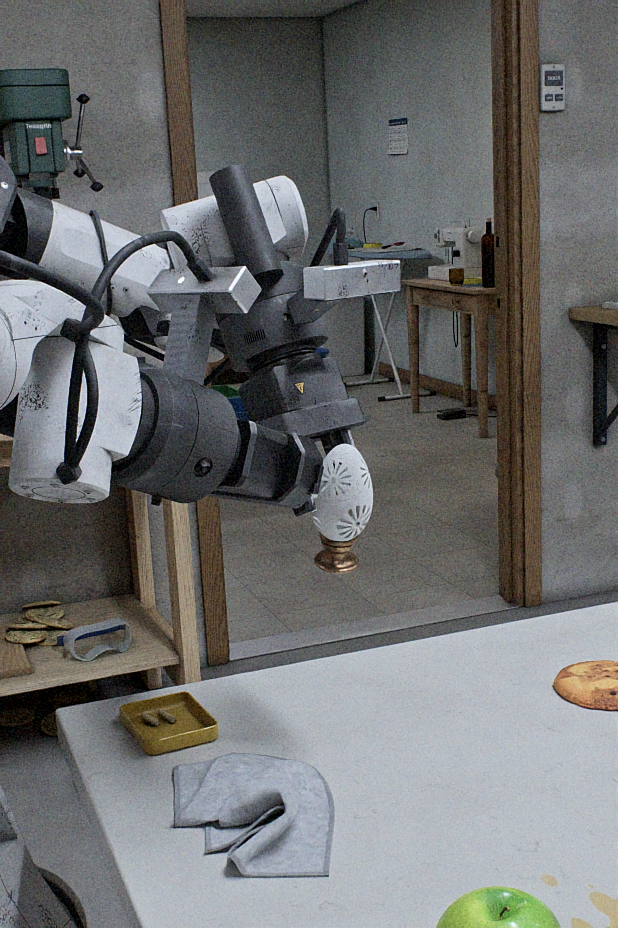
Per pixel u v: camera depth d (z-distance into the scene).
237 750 1.063
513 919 0.685
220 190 0.998
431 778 0.996
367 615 3.656
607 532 3.719
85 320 0.713
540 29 3.311
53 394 0.766
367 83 7.844
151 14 2.939
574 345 3.546
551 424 3.571
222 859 0.891
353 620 3.620
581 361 3.565
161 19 2.939
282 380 1.010
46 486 0.766
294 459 0.897
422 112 7.152
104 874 2.330
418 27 7.064
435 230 6.592
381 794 0.974
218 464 0.851
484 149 6.511
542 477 3.596
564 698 1.134
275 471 0.895
